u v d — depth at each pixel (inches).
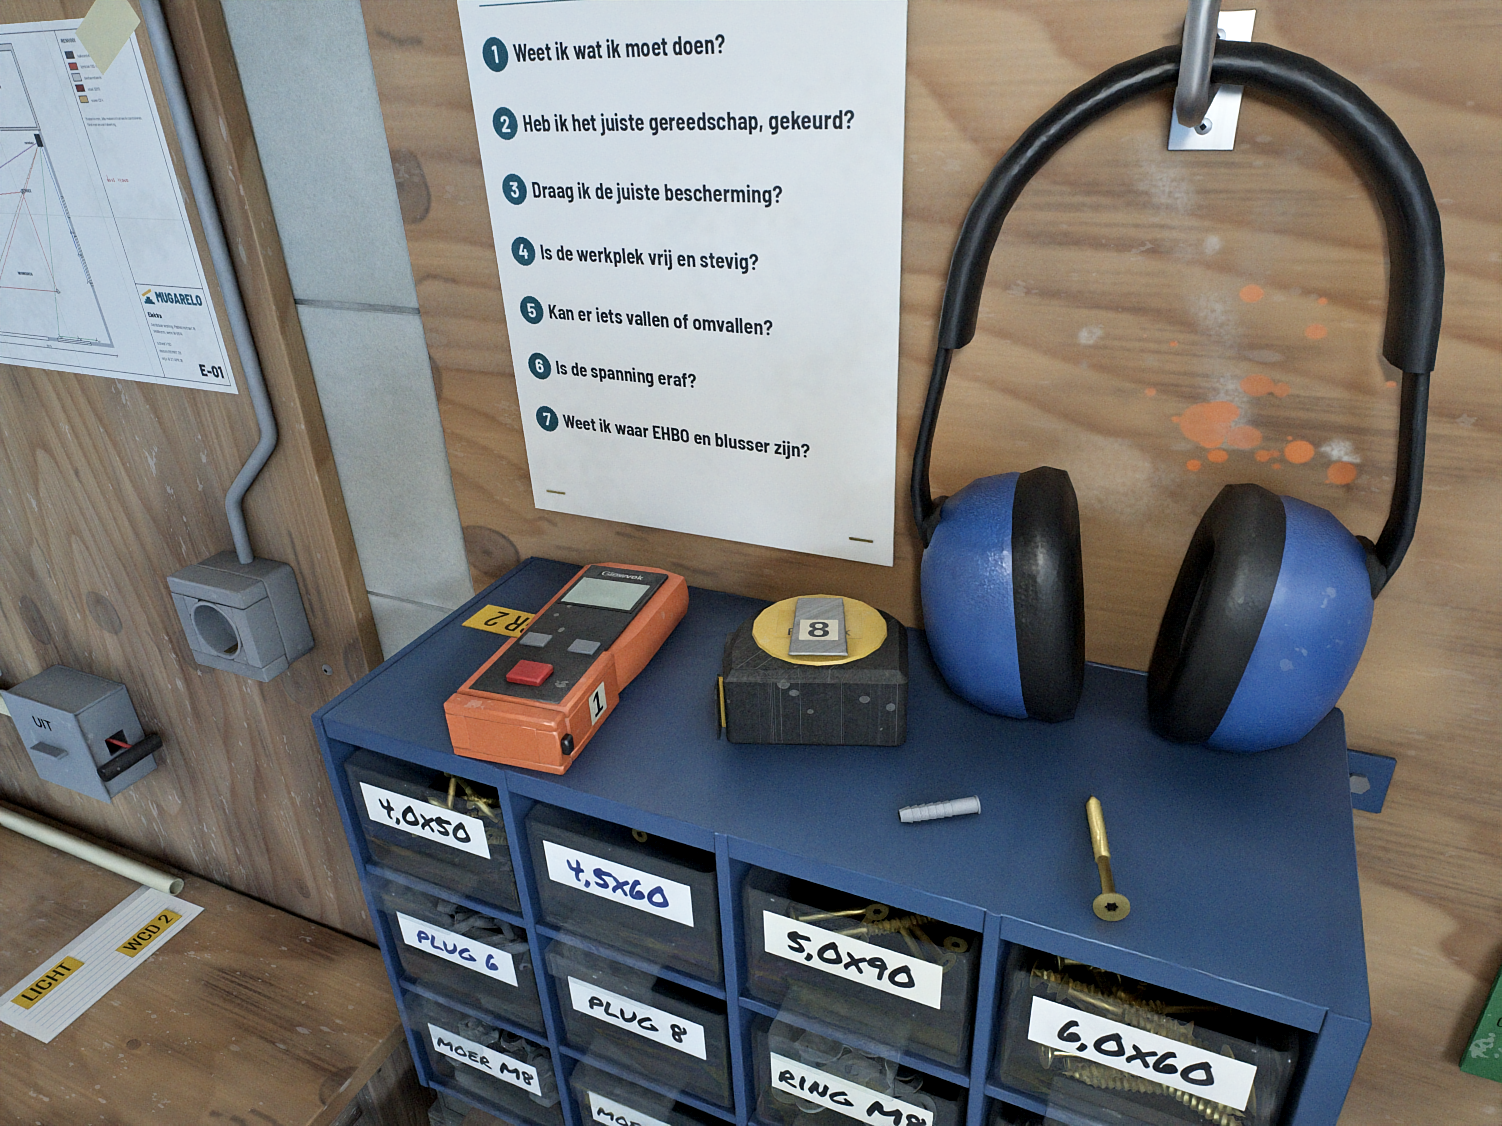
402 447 24.59
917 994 14.70
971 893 13.66
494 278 20.39
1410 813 17.33
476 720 16.22
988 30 14.79
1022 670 15.00
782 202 17.13
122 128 22.81
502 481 22.75
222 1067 30.50
